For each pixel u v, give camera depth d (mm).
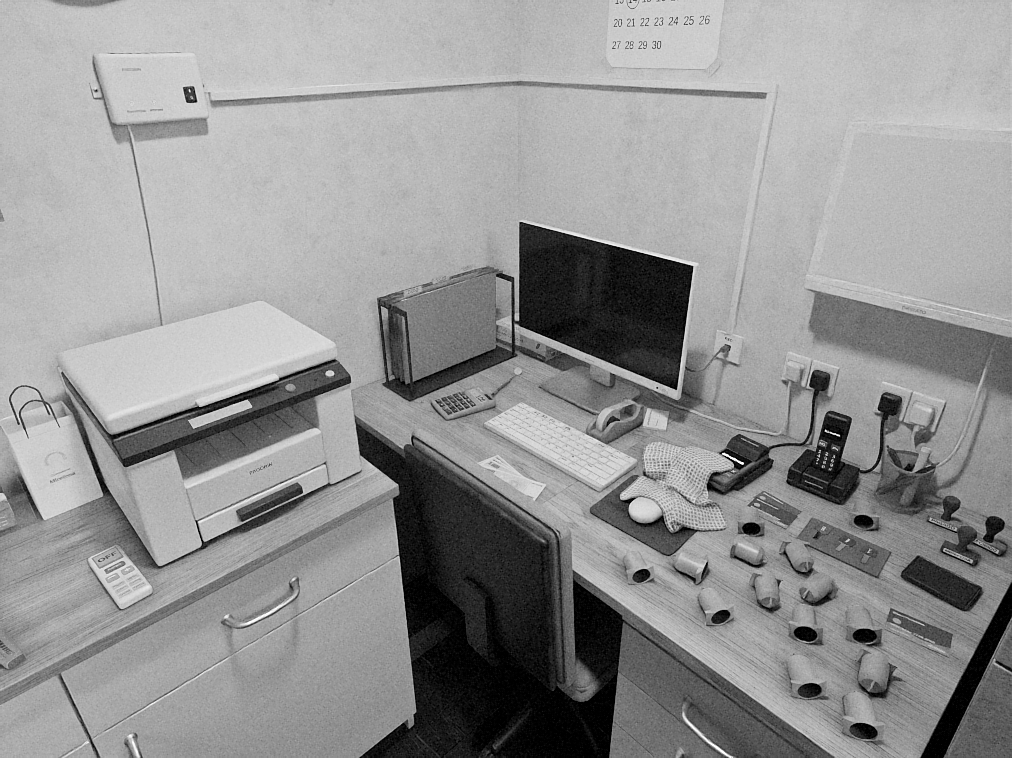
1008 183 1061
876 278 1230
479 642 1360
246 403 1124
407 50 1553
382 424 1605
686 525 1241
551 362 1901
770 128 1348
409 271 1776
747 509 1252
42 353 1251
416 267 1788
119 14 1158
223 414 1096
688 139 1492
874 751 870
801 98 1289
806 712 918
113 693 1053
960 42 1087
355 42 1461
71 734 1028
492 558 1199
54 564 1123
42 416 1229
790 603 1091
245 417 1111
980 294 1121
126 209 1264
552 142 1793
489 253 1959
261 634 1220
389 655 1503
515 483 1380
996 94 1075
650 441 1525
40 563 1126
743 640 1025
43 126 1138
